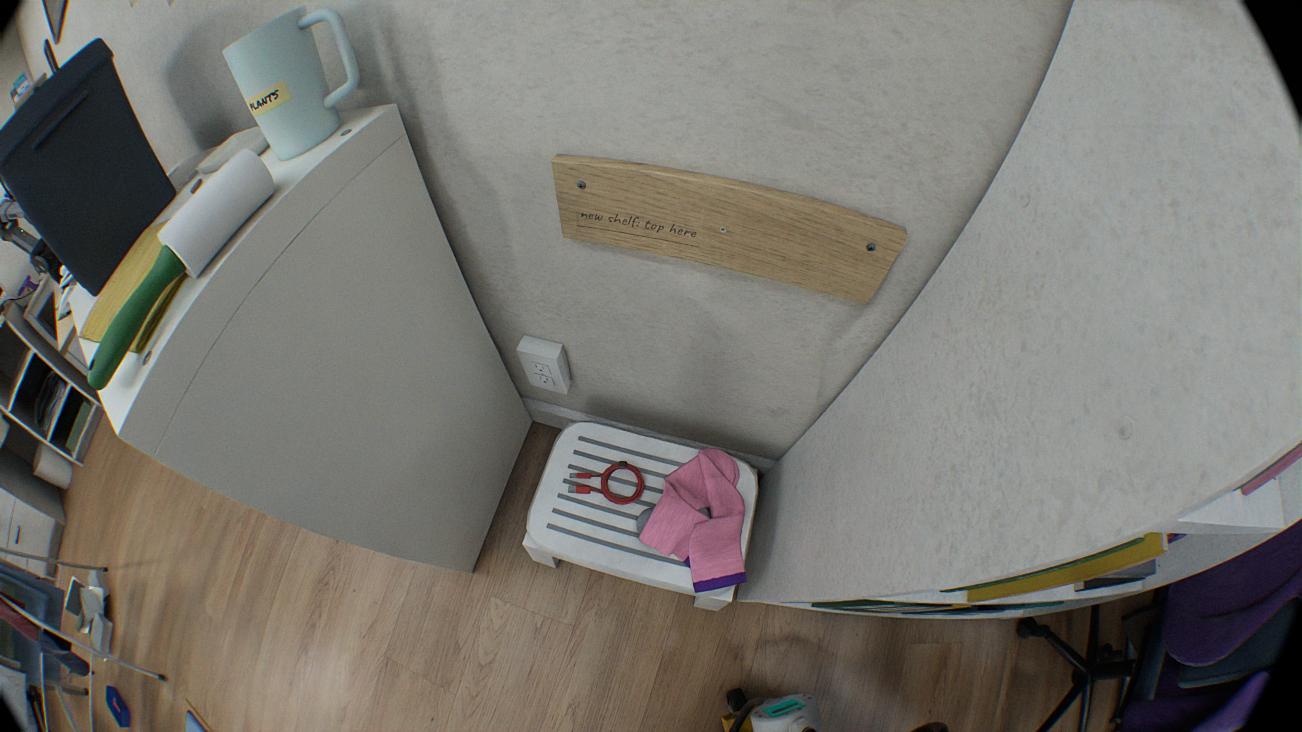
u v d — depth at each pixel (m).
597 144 0.340
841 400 0.515
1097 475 0.103
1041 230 0.167
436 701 0.604
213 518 0.755
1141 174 0.073
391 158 0.341
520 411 0.876
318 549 0.762
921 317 0.335
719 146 0.310
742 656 0.677
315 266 0.291
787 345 0.502
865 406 0.432
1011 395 0.189
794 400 0.603
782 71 0.238
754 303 0.458
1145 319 0.083
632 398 0.748
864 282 0.362
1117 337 0.102
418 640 0.676
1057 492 0.129
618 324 0.568
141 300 0.140
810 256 0.360
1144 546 0.118
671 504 0.589
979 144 0.215
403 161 0.360
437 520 0.601
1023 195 0.183
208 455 0.202
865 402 0.434
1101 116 0.092
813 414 0.621
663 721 0.606
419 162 0.400
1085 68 0.091
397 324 0.430
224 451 0.219
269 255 0.238
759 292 0.441
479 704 0.611
